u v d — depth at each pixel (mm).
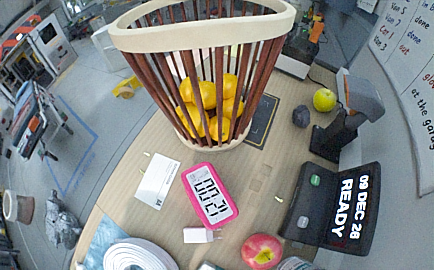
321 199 266
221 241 260
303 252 235
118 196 296
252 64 297
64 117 1205
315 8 1127
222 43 101
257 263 185
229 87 329
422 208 58
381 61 237
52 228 562
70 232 658
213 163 346
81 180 1077
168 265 198
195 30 87
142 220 273
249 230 271
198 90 154
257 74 162
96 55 2384
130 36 90
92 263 188
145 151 358
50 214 634
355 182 218
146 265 182
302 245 243
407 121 138
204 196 270
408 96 138
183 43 96
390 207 130
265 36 107
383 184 173
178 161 347
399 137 162
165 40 92
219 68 128
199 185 280
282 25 106
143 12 175
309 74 526
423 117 94
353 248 134
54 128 1396
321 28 497
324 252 206
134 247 198
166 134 383
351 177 235
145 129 391
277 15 101
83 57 2482
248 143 370
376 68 272
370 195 167
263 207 296
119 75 1861
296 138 379
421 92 98
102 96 1651
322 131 367
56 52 1841
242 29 93
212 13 1769
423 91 92
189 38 92
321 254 210
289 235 234
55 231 568
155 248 221
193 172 293
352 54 501
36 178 969
